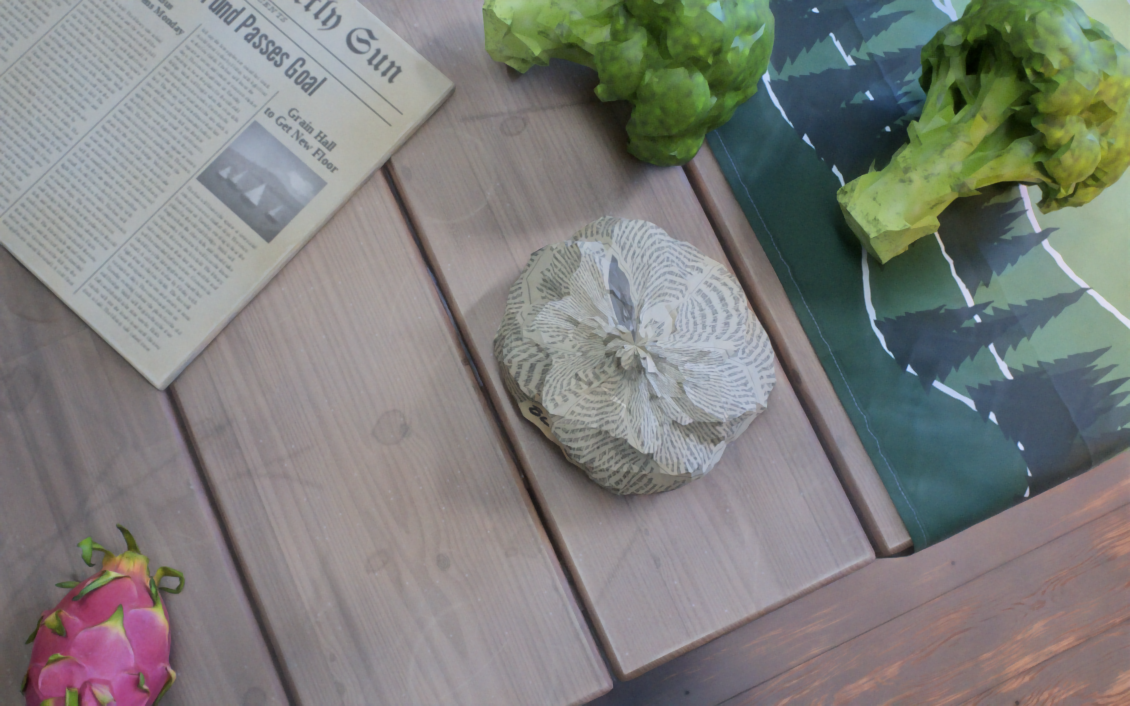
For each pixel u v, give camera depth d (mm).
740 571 642
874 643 1418
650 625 634
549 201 683
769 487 652
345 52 688
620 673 630
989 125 605
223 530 648
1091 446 660
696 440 605
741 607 638
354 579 635
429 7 706
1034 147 591
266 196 669
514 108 694
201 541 637
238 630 628
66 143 672
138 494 641
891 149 694
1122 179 695
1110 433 661
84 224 662
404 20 704
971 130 609
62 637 550
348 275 670
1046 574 1441
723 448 628
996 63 594
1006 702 1408
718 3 566
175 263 659
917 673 1412
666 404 590
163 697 619
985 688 1411
